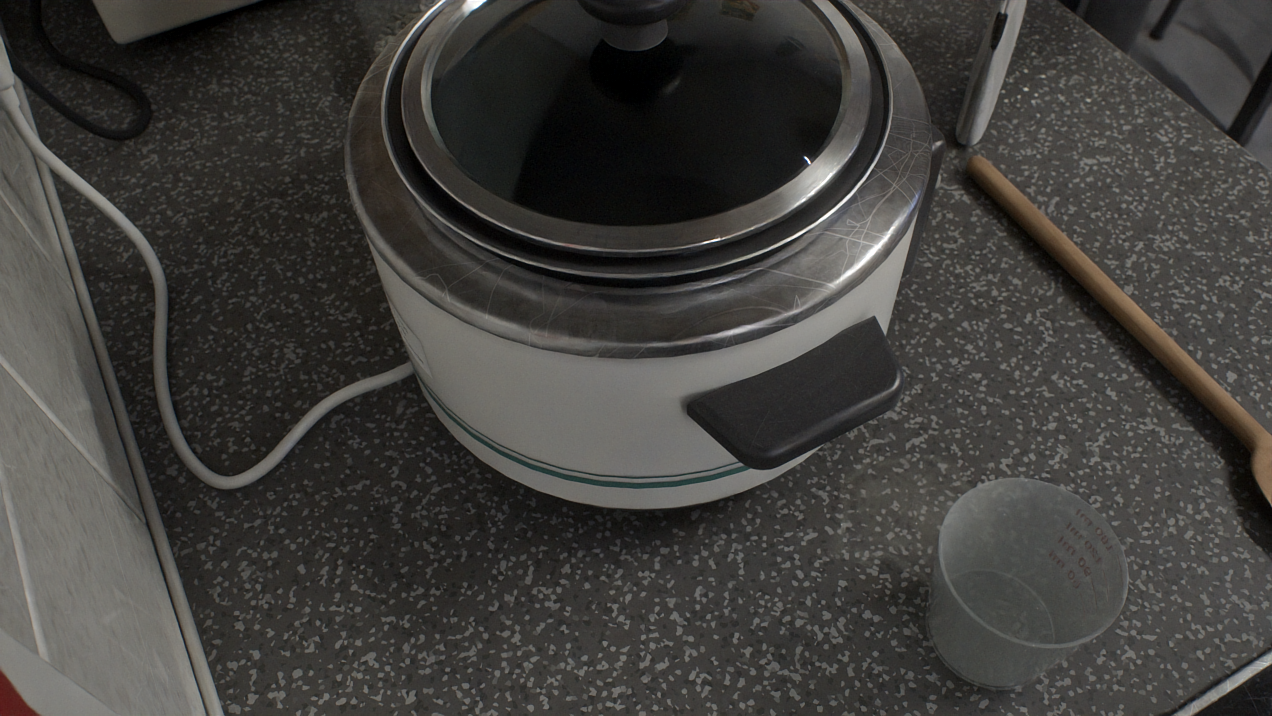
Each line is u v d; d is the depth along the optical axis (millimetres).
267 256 578
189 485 497
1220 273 563
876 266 374
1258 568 467
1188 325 544
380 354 539
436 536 480
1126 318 534
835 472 497
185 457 499
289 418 518
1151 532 478
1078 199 595
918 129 404
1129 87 648
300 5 704
